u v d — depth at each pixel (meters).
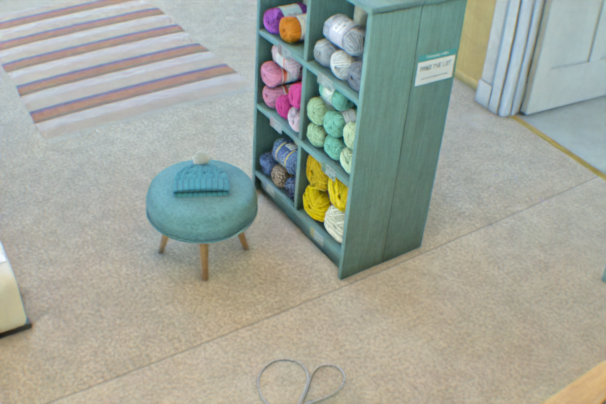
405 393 2.073
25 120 3.189
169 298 2.339
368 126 2.110
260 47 2.469
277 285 2.417
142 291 2.357
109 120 3.209
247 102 3.396
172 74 3.584
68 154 2.980
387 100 2.093
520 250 2.623
